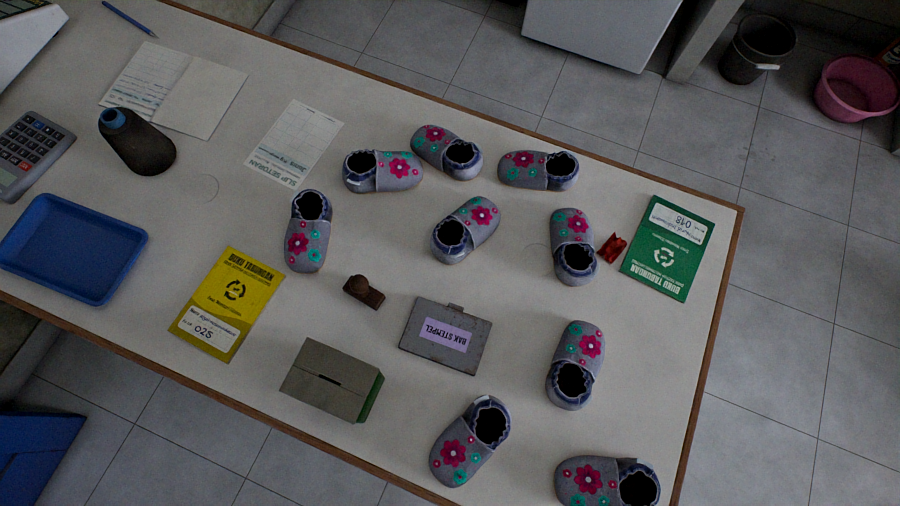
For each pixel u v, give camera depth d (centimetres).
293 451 146.2
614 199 76.7
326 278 71.5
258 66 84.7
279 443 146.9
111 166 77.4
